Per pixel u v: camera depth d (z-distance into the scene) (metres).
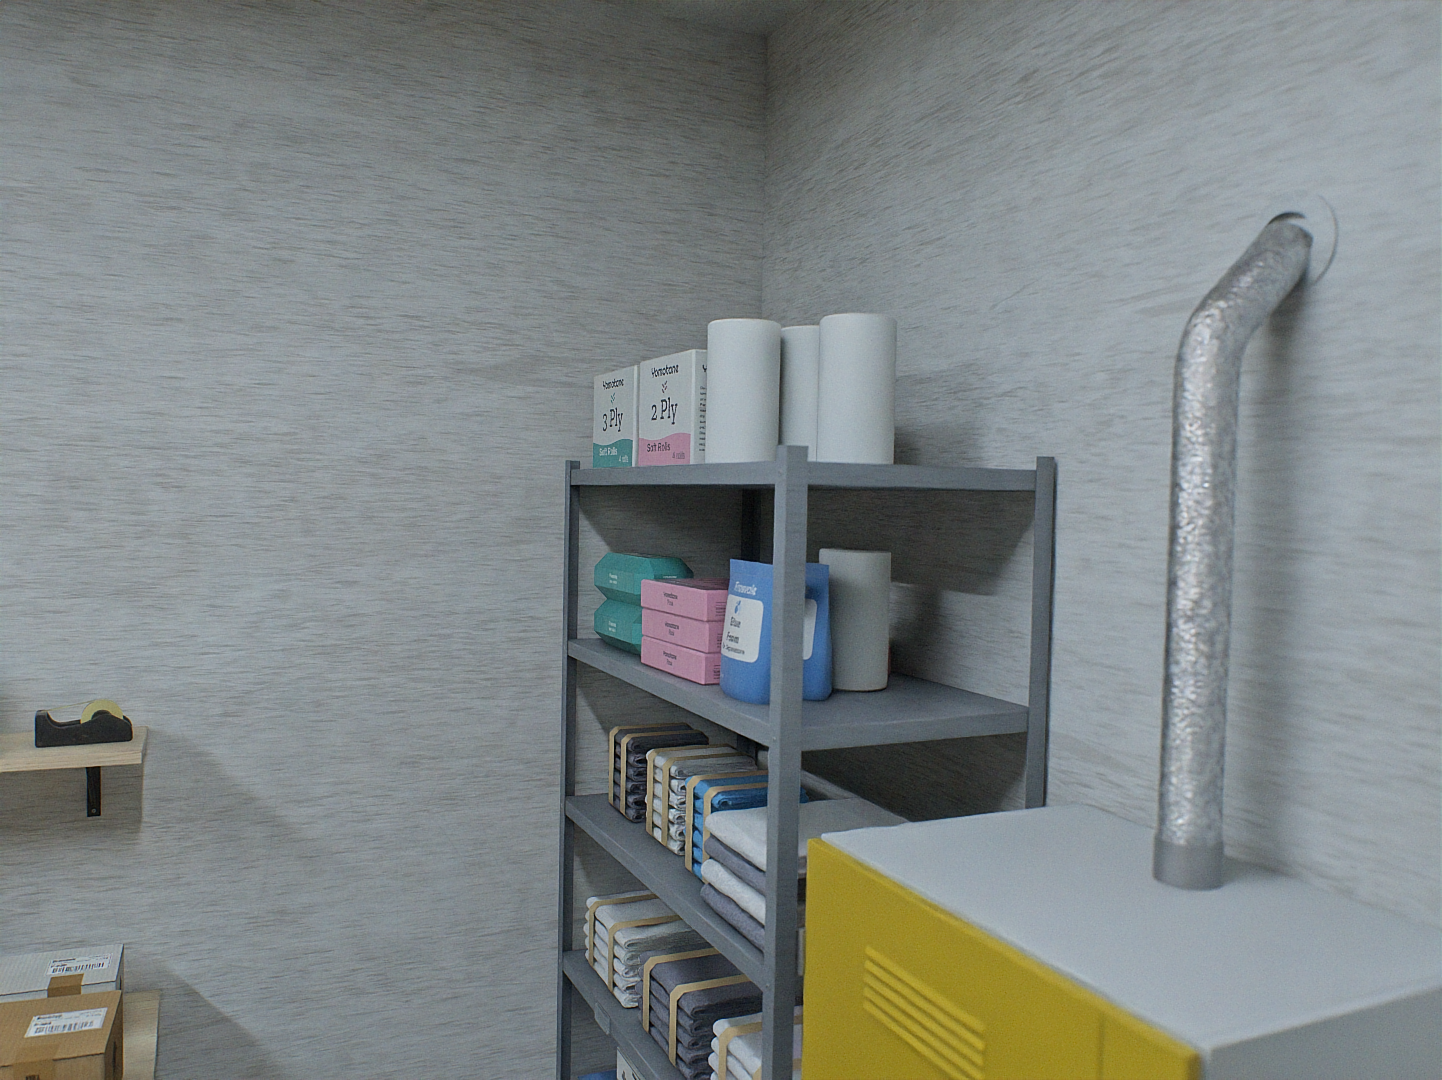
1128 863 1.358
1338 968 1.054
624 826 2.224
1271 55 1.356
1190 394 1.262
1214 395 1.249
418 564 2.303
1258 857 1.370
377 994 2.304
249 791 2.187
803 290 2.418
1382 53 1.226
